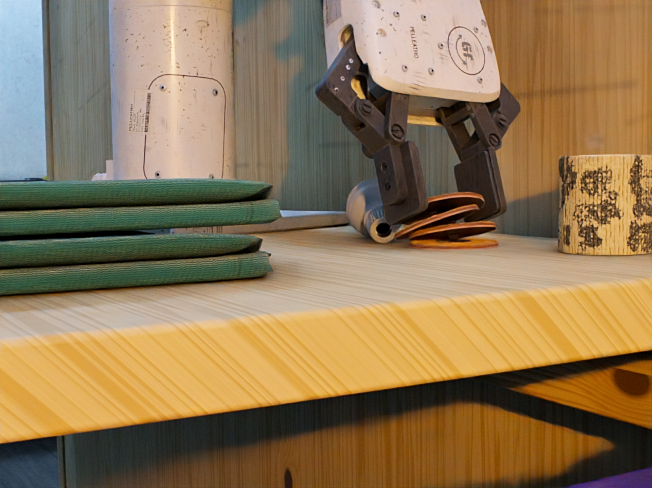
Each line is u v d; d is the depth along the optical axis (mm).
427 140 764
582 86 618
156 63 733
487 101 606
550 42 640
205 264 405
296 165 951
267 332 318
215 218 417
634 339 399
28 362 282
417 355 347
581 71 618
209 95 747
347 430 892
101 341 292
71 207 397
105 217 394
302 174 941
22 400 281
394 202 558
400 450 819
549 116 645
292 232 725
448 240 575
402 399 812
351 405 884
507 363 367
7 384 279
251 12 1019
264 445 1045
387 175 563
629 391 522
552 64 640
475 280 404
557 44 635
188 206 414
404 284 394
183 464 1255
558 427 652
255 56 1016
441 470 770
